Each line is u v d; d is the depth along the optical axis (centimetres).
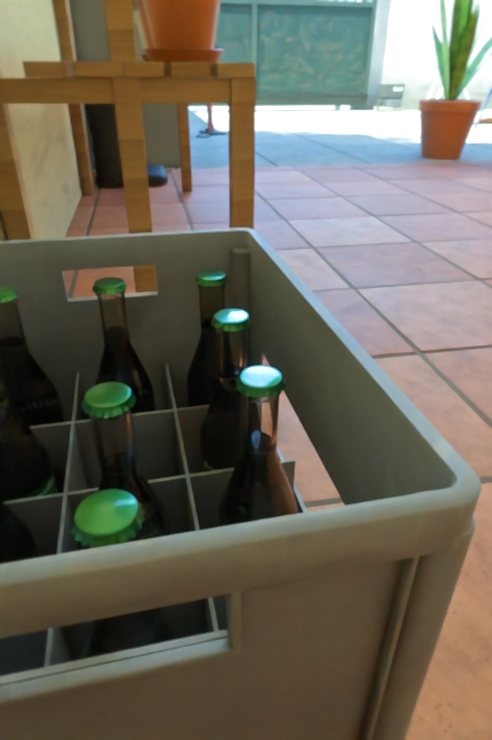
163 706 22.7
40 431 47.3
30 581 16.2
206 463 45.8
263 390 31.4
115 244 49.7
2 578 16.2
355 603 22.0
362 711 27.2
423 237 147.2
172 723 23.6
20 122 103.6
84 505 22.7
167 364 57.3
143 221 87.1
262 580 18.7
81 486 47.6
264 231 151.4
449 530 19.7
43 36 140.8
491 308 102.8
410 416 23.9
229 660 22.0
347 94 600.3
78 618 17.5
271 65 574.2
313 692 25.0
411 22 585.8
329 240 143.9
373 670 25.3
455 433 67.4
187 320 55.4
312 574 19.1
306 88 592.7
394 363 83.5
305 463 62.1
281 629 21.7
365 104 611.6
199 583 18.0
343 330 31.8
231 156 84.7
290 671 23.6
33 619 17.0
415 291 110.6
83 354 54.7
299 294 37.4
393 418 25.1
